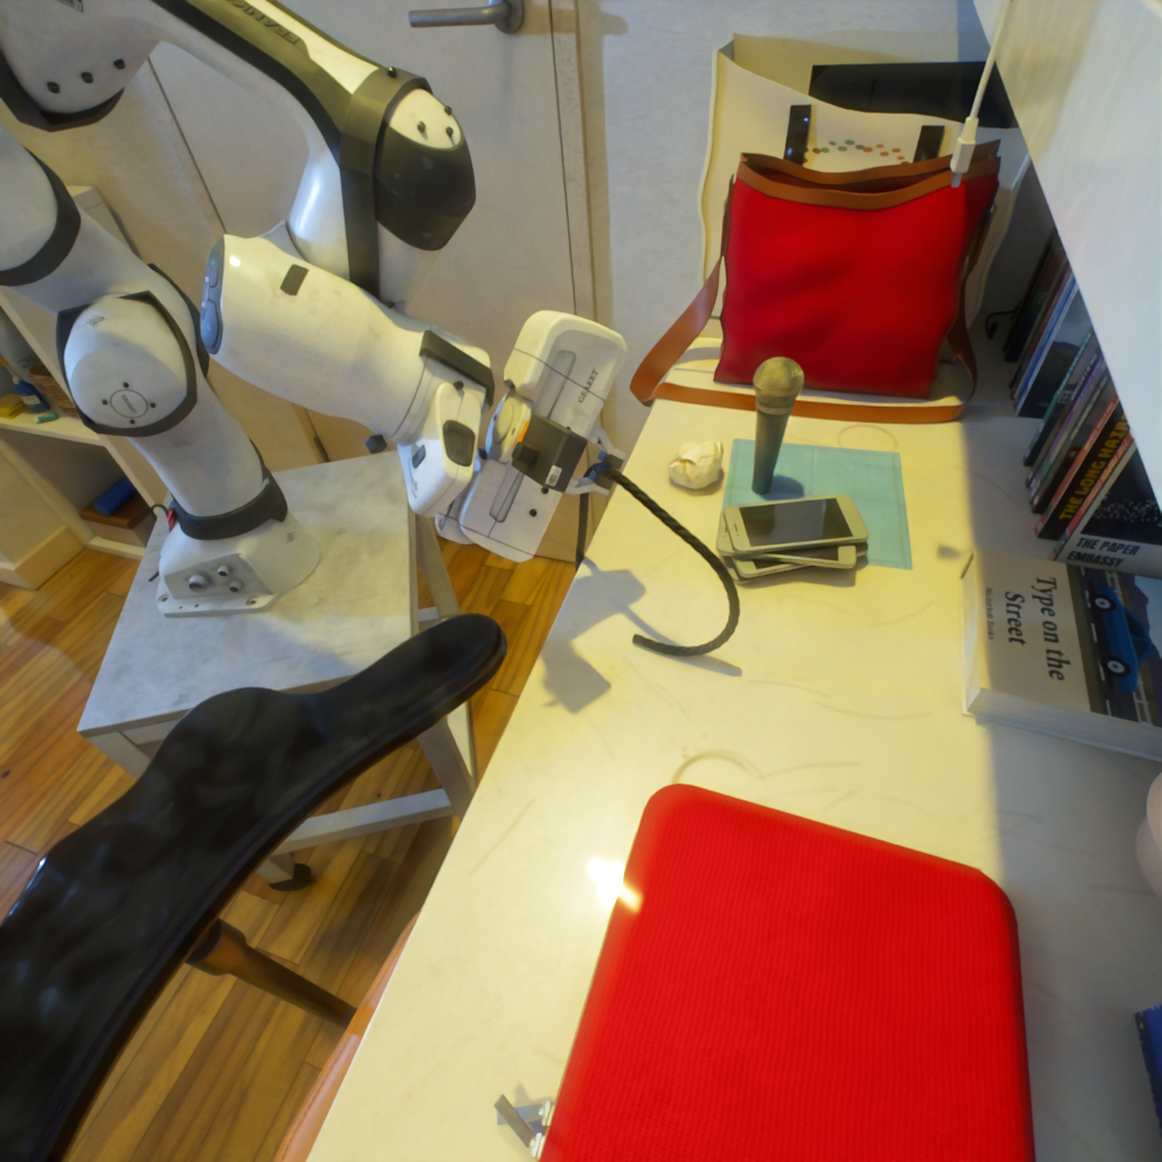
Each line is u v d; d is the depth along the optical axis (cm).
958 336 83.2
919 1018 38.6
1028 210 90.6
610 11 89.5
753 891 44.0
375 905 119.4
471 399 44.8
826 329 81.0
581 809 52.0
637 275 114.6
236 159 121.6
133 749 81.4
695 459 74.2
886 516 72.0
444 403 43.7
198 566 84.5
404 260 43.5
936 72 74.3
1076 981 41.9
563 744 56.0
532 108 99.9
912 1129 35.3
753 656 60.8
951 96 75.1
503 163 107.0
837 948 41.3
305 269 40.0
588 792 52.9
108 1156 97.8
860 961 40.8
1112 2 22.7
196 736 57.4
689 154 98.7
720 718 56.6
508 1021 42.7
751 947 41.7
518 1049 41.6
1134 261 17.2
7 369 163.6
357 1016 65.4
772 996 39.9
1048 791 50.3
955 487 74.6
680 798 48.8
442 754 97.1
